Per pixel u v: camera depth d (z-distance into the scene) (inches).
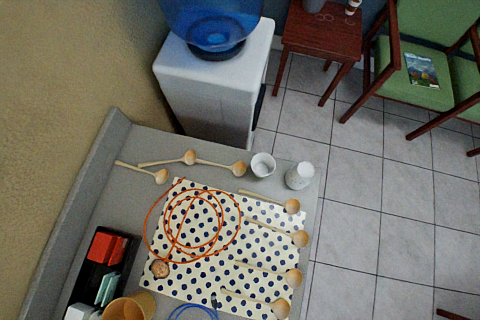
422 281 51.35
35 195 14.99
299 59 73.35
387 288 50.84
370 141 63.81
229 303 18.70
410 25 49.71
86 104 17.89
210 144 23.63
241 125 31.45
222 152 23.36
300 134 63.98
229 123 31.77
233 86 23.40
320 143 63.19
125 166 22.26
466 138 65.19
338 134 64.29
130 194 21.67
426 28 49.12
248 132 33.11
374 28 54.15
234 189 22.09
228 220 21.05
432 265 52.62
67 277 18.96
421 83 48.57
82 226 19.75
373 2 52.18
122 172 22.39
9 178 12.83
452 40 49.54
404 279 51.52
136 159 22.89
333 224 55.76
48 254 16.40
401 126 65.83
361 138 64.06
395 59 41.06
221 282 19.25
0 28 10.25
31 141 13.82
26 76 12.42
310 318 48.60
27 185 14.20
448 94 48.11
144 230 20.41
